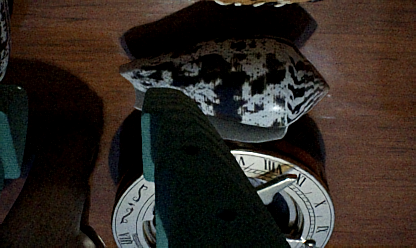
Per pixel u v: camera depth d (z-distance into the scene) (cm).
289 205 20.9
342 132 20.9
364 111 20.2
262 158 18.7
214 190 6.1
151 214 20.4
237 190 6.2
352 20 17.9
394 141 21.2
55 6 17.4
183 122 7.1
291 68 16.2
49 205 17.7
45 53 18.5
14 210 17.9
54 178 18.5
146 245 21.6
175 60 17.1
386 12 17.7
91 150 20.1
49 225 17.3
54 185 18.3
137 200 19.9
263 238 5.7
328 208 20.4
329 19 17.8
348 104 20.0
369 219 24.1
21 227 17.2
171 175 6.4
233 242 5.6
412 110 20.2
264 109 16.4
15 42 18.2
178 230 5.7
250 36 17.0
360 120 20.5
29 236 17.0
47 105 19.9
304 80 16.5
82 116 20.2
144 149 7.6
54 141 19.7
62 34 18.0
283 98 16.3
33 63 18.7
